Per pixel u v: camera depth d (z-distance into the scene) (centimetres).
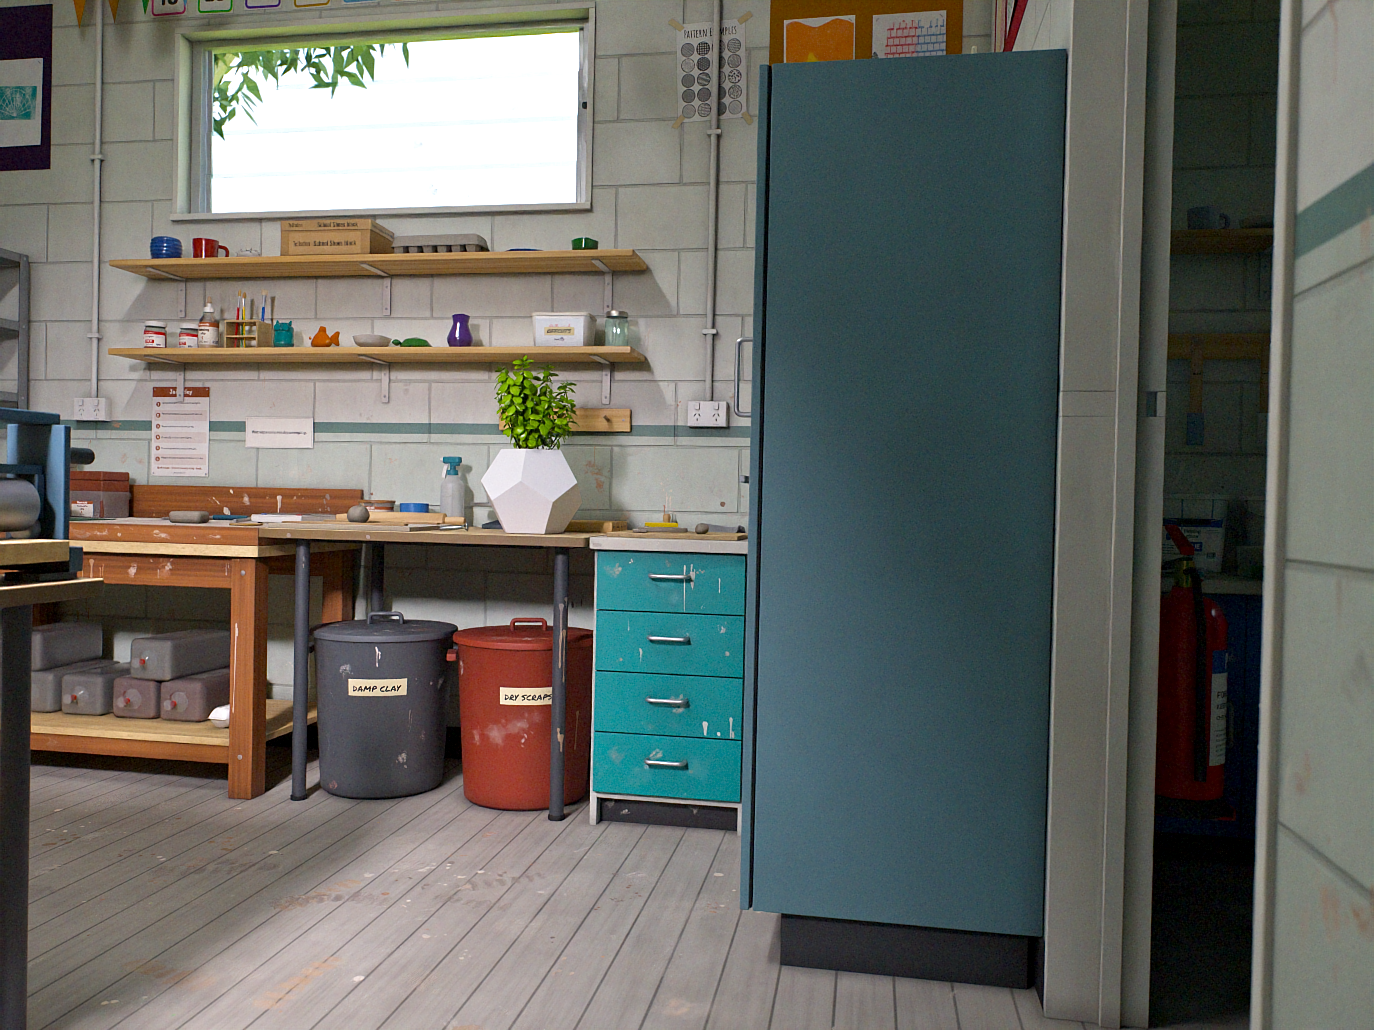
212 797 289.7
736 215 321.2
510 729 280.7
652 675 268.0
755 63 319.8
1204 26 297.2
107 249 359.5
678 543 264.2
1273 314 82.6
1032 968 188.7
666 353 325.5
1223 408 297.3
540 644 278.8
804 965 191.9
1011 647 183.0
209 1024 166.8
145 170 356.7
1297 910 77.3
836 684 188.4
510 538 269.9
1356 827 68.4
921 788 186.0
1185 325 298.9
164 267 337.5
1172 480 299.9
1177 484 299.7
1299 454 78.9
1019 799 183.0
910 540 185.9
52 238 363.2
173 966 186.8
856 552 187.6
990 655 183.7
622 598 269.1
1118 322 171.4
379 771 289.8
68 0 361.2
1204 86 297.4
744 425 321.4
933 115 184.5
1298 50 80.7
